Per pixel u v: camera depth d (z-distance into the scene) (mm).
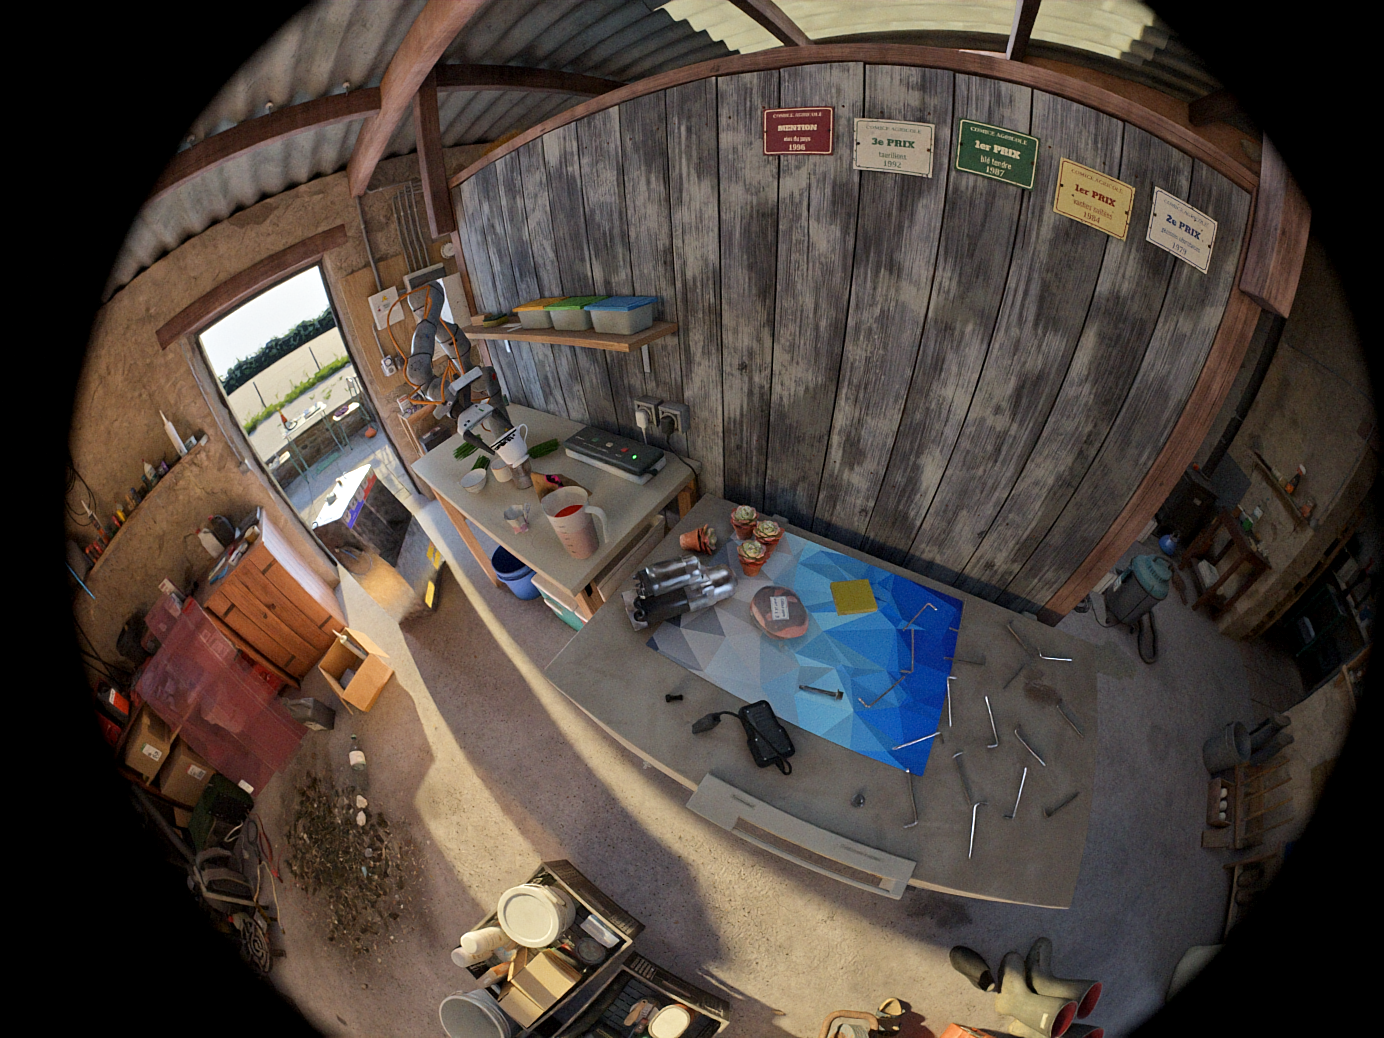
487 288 1224
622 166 682
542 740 1334
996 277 496
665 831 1095
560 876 808
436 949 525
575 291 1028
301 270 1060
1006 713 627
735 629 832
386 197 1210
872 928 757
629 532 1012
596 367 1206
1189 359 319
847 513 1053
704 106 505
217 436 825
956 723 633
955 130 352
